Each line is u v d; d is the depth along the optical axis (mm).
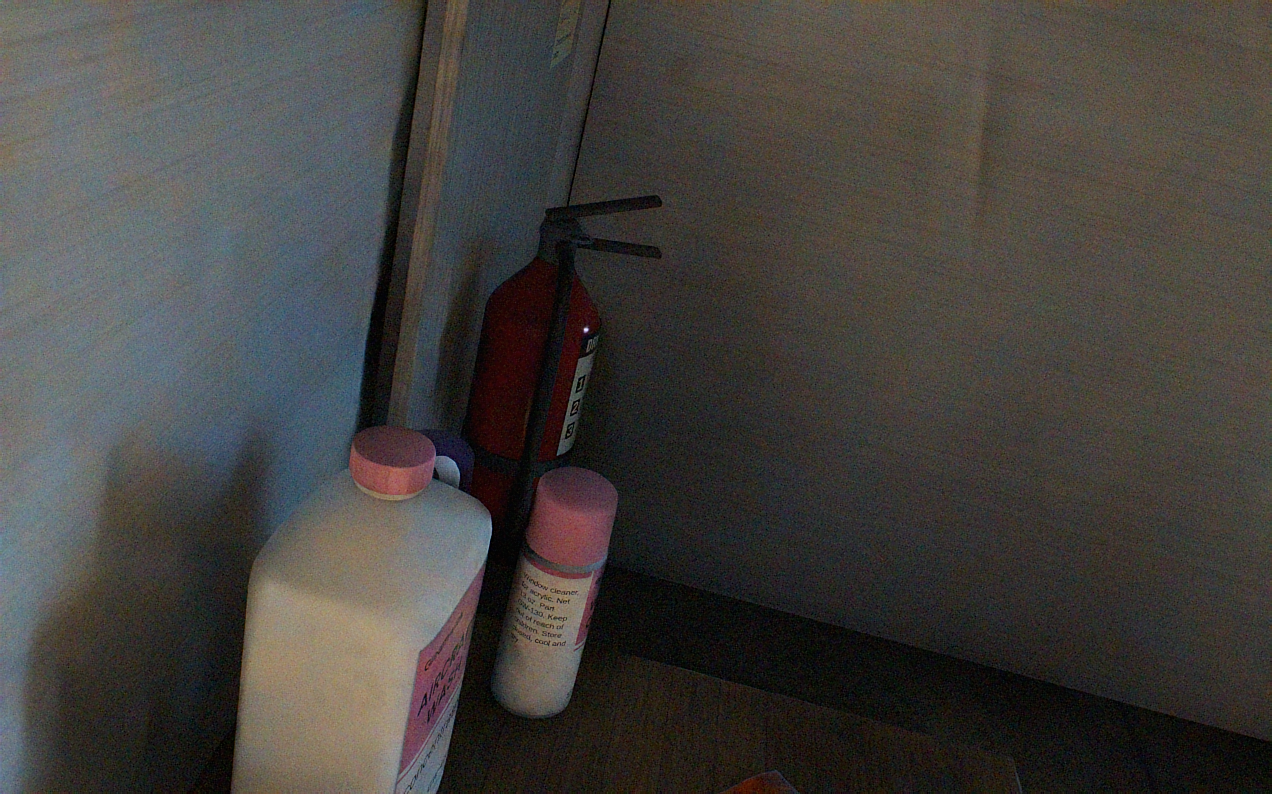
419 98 932
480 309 1299
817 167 2181
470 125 992
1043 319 2251
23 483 492
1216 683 2566
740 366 2386
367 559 589
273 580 584
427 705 641
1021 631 2578
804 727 916
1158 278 2185
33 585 524
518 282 1168
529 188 1429
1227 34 1983
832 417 2408
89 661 604
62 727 593
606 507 780
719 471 2504
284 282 754
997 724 2444
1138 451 2347
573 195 2275
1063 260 2195
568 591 797
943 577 2543
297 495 915
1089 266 2193
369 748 613
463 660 709
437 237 978
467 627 687
